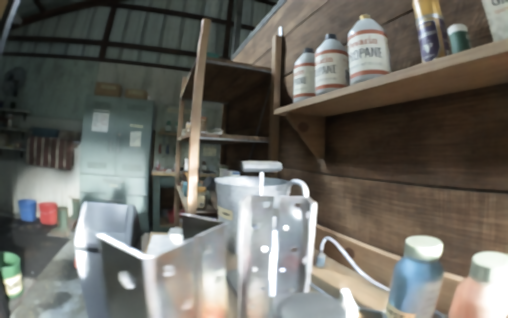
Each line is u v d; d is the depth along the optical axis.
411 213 0.485
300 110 0.724
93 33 3.047
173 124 3.431
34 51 2.627
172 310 0.099
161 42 3.536
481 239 0.320
